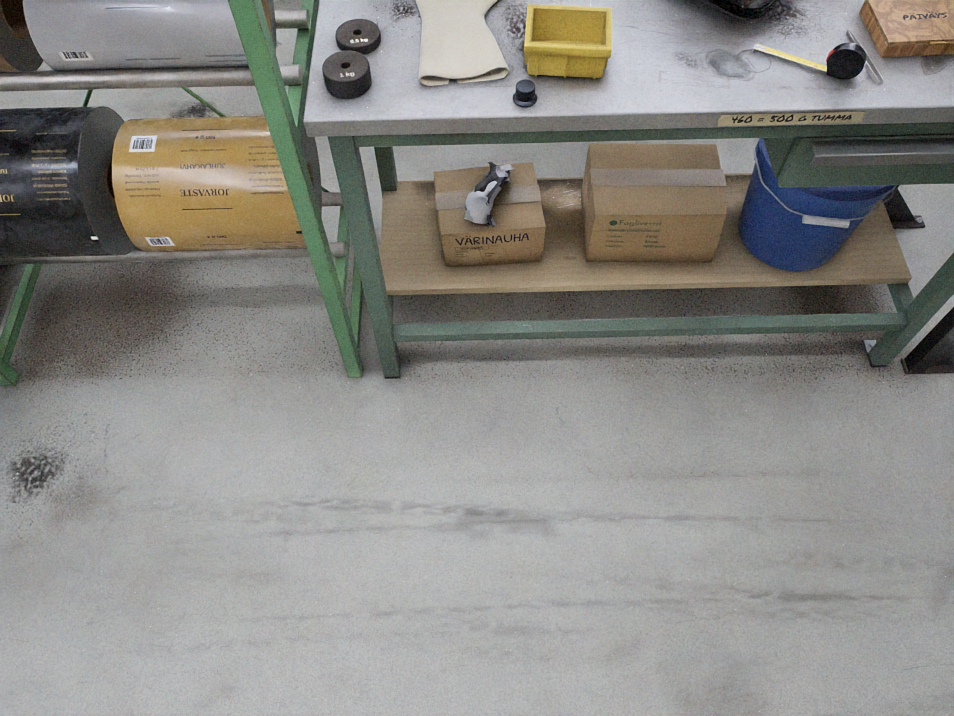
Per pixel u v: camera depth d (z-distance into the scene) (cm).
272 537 169.9
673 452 179.1
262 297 202.9
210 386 189.5
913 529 169.2
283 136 121.1
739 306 199.7
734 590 162.9
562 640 158.2
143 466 178.9
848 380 188.3
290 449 180.6
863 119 116.5
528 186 175.2
